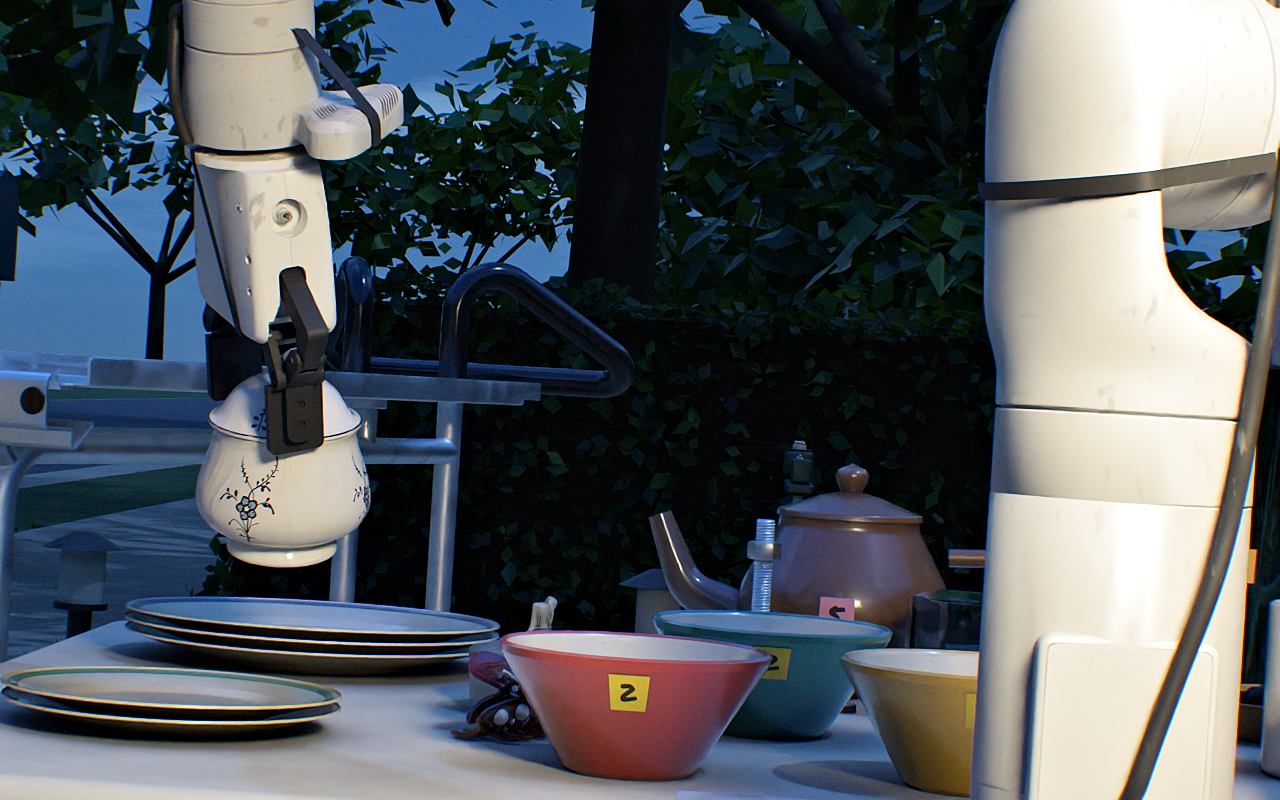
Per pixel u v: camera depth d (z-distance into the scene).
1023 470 0.942
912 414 9.004
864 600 1.723
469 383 2.581
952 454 8.996
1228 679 0.939
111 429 2.440
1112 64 0.917
